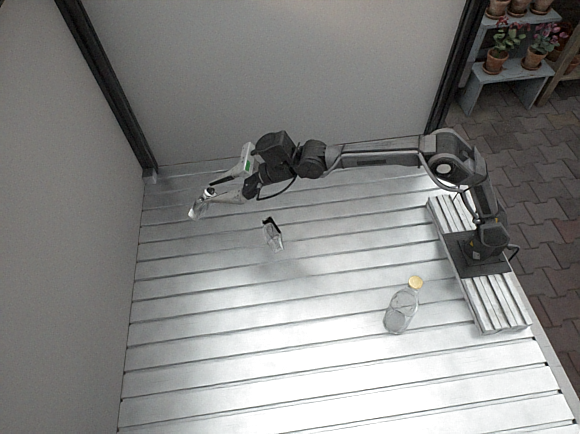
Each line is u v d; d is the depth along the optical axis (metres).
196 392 0.908
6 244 0.592
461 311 1.001
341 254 1.121
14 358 0.578
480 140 2.575
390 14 1.002
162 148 1.266
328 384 0.910
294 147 0.882
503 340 0.955
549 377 0.904
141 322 1.022
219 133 1.247
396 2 0.979
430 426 0.854
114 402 0.874
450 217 1.120
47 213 0.710
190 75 1.066
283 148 0.840
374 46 1.070
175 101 1.128
